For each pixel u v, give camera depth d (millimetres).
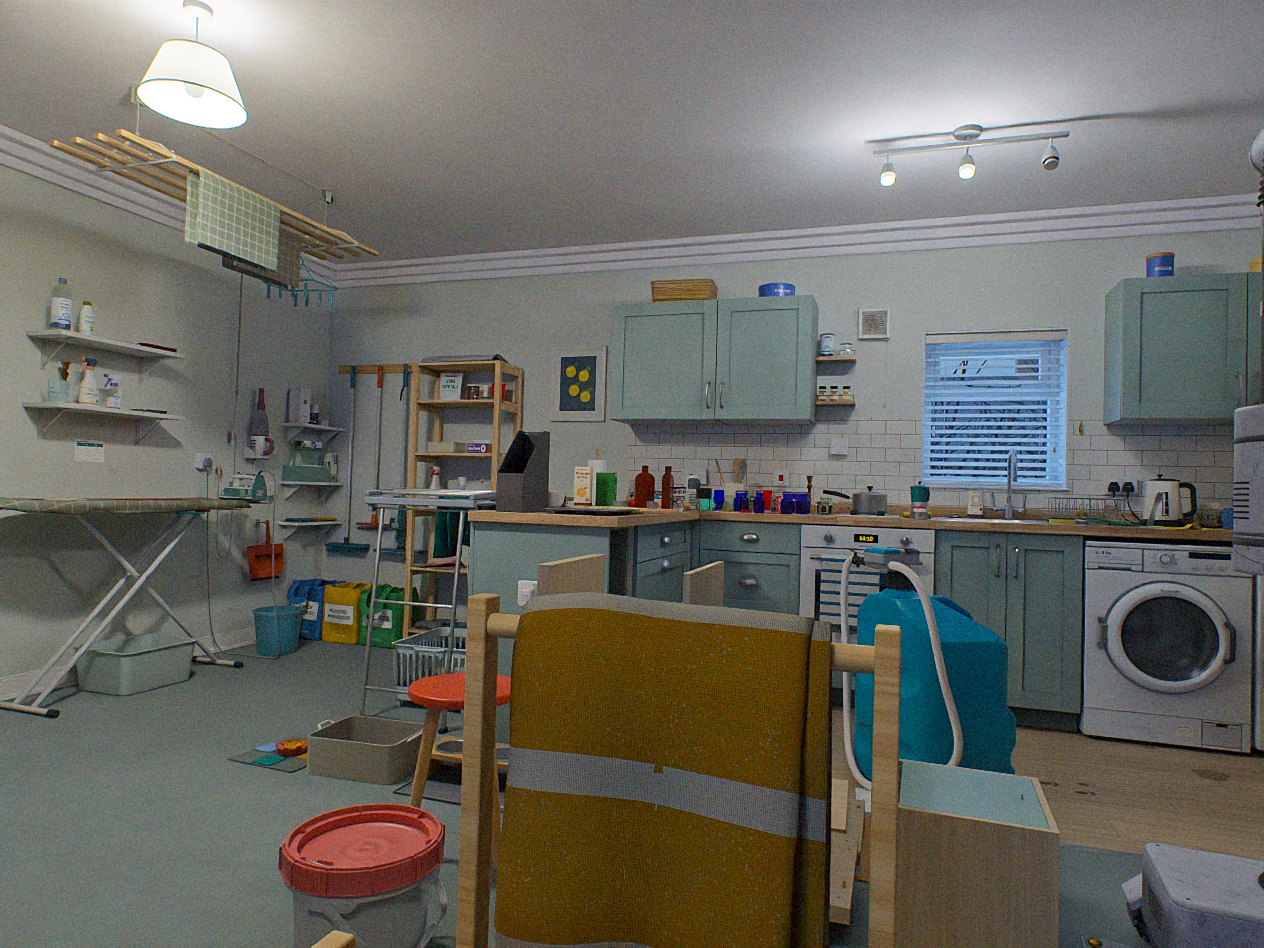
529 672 745
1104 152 3290
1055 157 3049
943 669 2524
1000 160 3397
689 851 689
